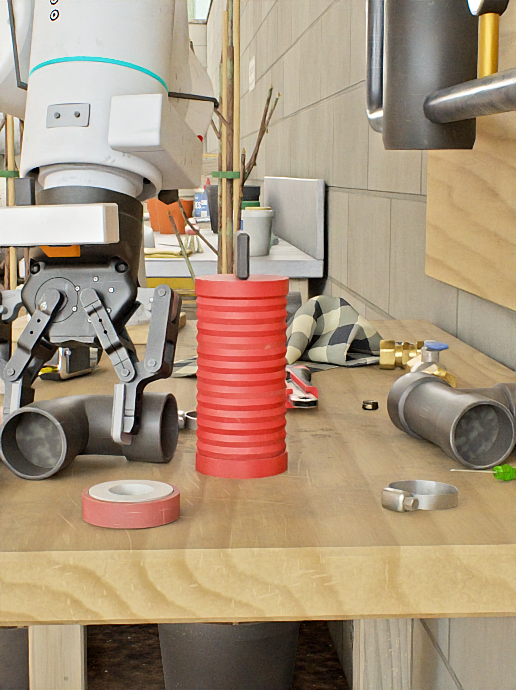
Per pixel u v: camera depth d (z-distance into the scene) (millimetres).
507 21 1300
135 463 876
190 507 762
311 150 3254
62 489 803
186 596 677
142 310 1535
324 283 2993
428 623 1802
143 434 856
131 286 859
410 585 684
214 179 5461
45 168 872
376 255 2240
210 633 2256
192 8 12363
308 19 3310
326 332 1342
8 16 923
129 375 843
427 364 1118
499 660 1413
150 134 837
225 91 2590
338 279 2745
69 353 1211
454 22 1247
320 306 1340
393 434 976
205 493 795
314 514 747
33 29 899
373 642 1684
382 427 1003
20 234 813
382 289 2179
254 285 818
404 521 733
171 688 2346
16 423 847
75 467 863
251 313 822
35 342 860
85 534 704
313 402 1055
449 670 1668
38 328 861
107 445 869
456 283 1536
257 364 827
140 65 873
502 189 1322
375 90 1606
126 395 846
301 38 3486
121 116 845
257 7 5198
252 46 5517
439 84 1252
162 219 4061
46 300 861
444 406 874
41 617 673
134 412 842
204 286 829
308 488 809
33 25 901
